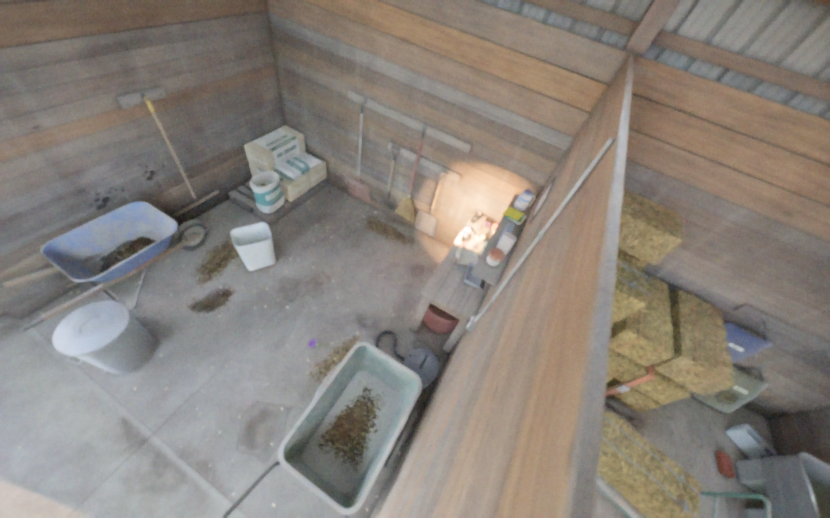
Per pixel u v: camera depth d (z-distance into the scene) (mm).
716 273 2866
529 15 2537
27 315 2906
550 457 471
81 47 2370
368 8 2933
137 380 2729
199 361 2916
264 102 4062
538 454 509
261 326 3237
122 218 3120
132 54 2655
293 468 2011
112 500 2225
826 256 2388
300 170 4201
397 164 3967
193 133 3441
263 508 2338
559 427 492
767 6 1930
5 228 2488
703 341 2635
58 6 2175
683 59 2256
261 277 3613
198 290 3372
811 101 2080
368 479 2102
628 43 2222
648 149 2528
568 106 2619
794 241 2429
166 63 2901
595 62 2349
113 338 2386
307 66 3714
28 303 2867
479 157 3329
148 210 3206
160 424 2557
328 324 3383
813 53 1955
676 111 2294
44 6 2122
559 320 742
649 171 2622
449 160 3540
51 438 2382
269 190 3881
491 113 2976
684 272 3006
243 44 3449
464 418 1150
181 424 2582
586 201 1116
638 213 2469
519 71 2637
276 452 2573
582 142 2132
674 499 2381
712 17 2067
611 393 3140
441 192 3894
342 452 2456
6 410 2442
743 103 2097
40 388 2570
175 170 3467
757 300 2835
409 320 3591
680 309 2853
